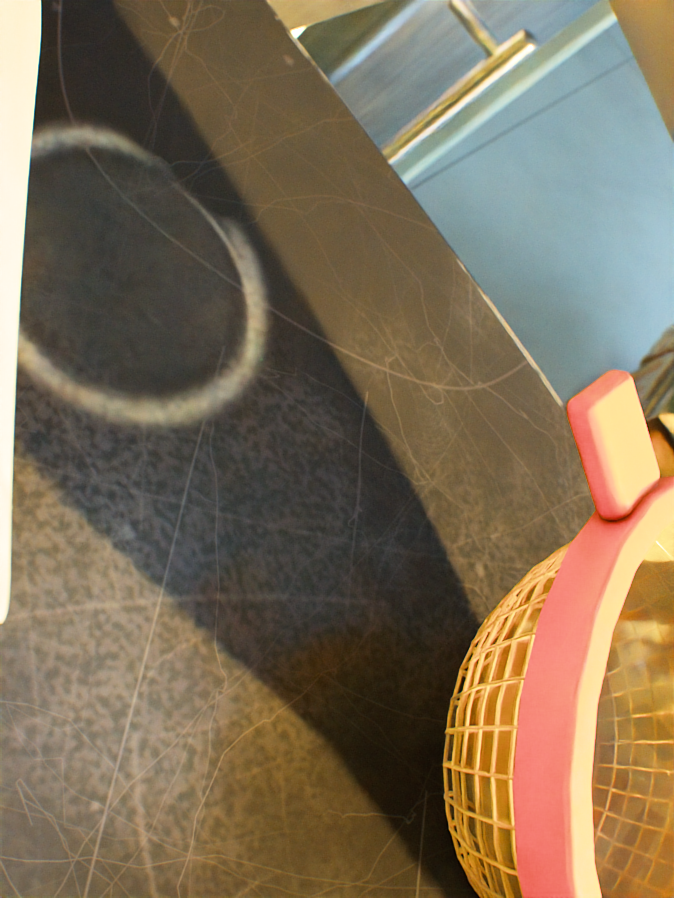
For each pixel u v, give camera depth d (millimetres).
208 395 177
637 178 2213
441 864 169
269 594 169
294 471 182
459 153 1827
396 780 171
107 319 170
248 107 209
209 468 171
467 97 529
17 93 80
